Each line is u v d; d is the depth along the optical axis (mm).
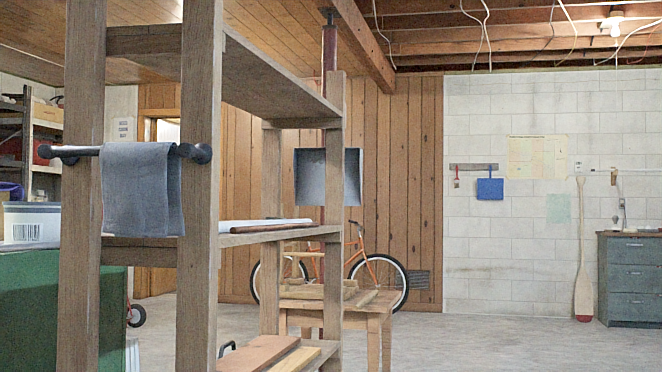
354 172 2367
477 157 6427
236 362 1836
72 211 1198
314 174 2399
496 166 6363
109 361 1792
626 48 5834
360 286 6611
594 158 6192
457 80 6499
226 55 1384
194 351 1136
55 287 1559
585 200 6193
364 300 3005
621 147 6144
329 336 2265
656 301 5600
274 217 2139
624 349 4799
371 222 6613
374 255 6210
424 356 4489
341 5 3963
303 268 6332
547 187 6273
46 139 6308
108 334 1786
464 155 6457
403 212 6548
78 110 1204
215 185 1158
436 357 4462
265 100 1947
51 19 4819
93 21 1205
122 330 1857
